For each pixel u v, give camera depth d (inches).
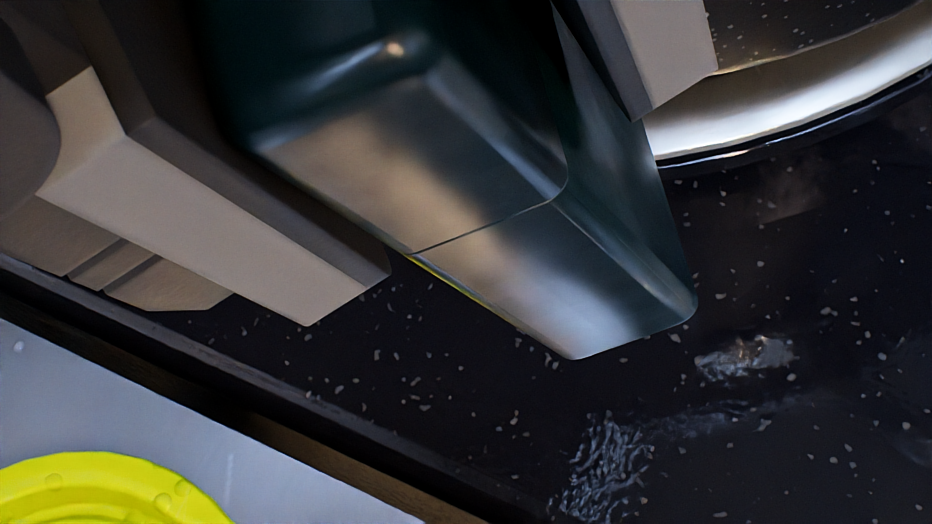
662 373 9.77
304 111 2.67
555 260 3.66
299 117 2.68
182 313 10.59
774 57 9.81
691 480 9.37
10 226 2.80
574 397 9.78
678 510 9.29
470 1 2.96
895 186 10.17
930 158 10.23
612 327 4.31
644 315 4.27
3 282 11.12
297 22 2.66
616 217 3.65
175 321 10.57
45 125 2.20
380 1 2.60
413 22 2.60
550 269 3.71
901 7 9.77
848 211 10.13
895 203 10.11
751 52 9.66
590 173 3.53
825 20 9.52
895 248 9.94
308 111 2.67
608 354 9.90
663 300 4.19
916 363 9.52
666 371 9.77
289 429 10.31
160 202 2.69
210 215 2.84
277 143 2.73
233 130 2.71
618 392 9.75
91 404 9.90
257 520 9.30
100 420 9.83
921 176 10.17
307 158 2.81
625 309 4.17
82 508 9.47
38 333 12.03
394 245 3.34
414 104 2.71
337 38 2.62
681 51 3.32
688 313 4.40
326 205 3.07
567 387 9.83
